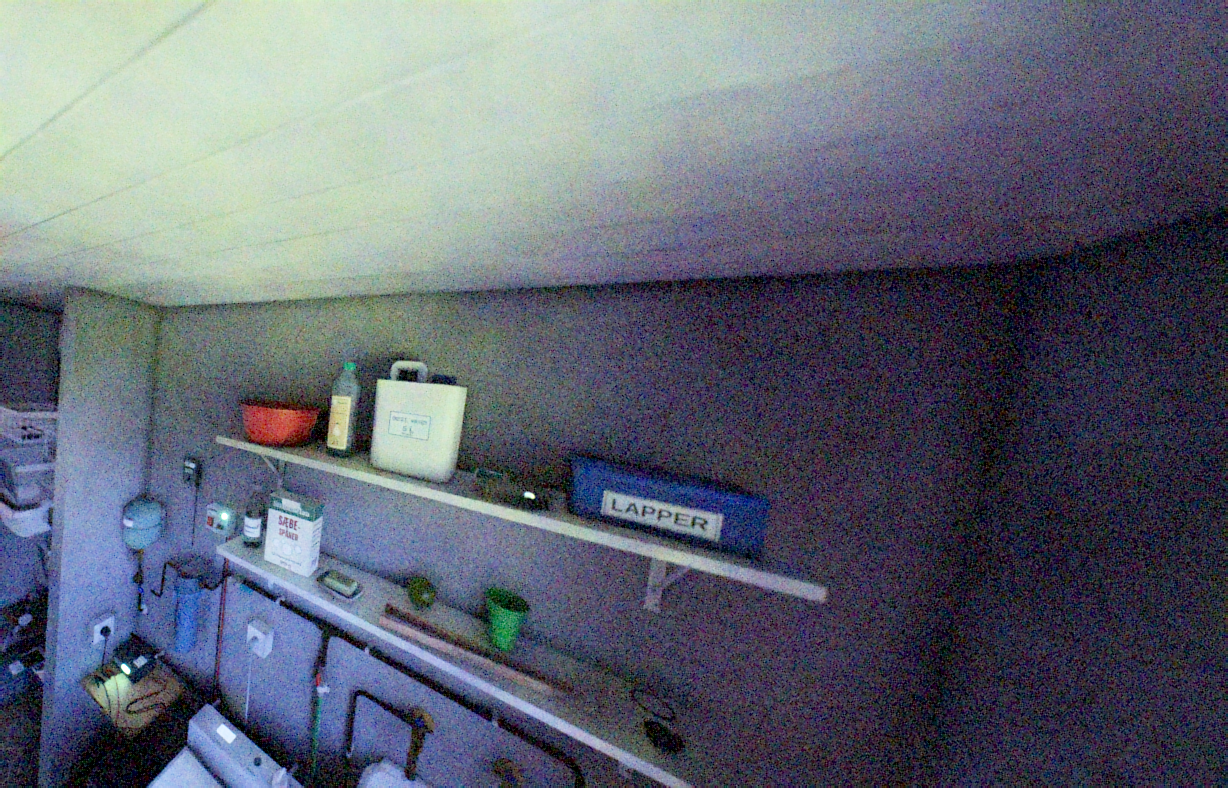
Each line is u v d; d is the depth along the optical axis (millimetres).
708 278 632
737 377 614
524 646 758
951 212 384
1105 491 386
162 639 1526
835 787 556
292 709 1140
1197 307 347
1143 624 353
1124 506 373
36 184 526
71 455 1306
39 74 317
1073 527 404
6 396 1927
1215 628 318
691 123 301
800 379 576
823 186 363
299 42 263
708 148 327
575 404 739
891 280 530
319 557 1051
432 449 715
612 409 706
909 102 263
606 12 223
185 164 440
